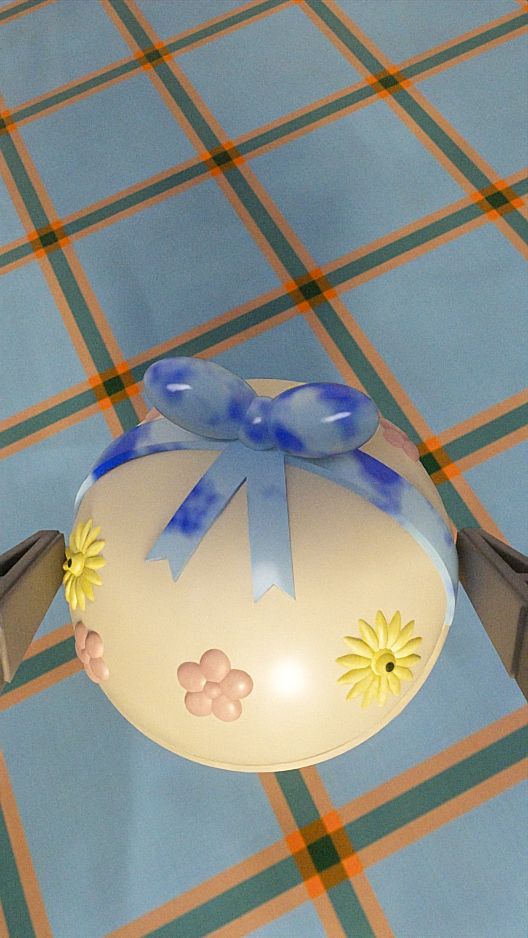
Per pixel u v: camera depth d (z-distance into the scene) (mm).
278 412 101
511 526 201
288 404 99
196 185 277
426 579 108
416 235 251
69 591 117
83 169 290
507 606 99
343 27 306
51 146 299
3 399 245
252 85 298
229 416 103
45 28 337
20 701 199
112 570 109
